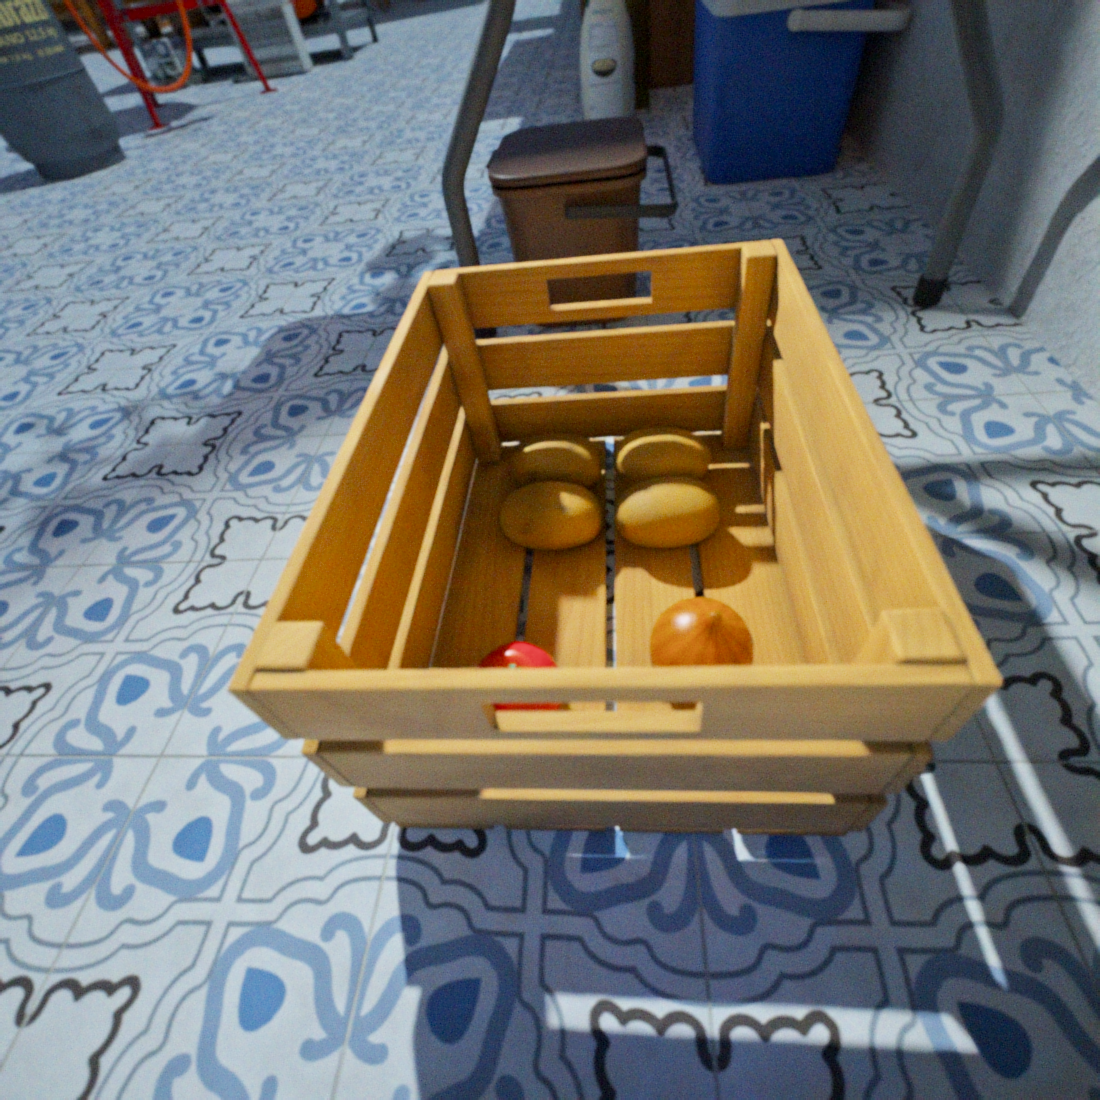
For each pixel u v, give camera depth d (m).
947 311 0.753
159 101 2.545
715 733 0.252
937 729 0.240
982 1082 0.287
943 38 0.867
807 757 0.267
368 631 0.355
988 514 0.524
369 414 0.369
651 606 0.482
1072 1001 0.303
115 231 1.362
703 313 0.817
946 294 0.781
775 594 0.476
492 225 1.128
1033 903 0.332
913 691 0.216
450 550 0.522
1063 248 0.648
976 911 0.333
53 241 1.361
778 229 0.976
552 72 2.050
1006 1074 0.288
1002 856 0.349
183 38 2.755
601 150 0.705
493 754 0.283
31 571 0.609
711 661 0.379
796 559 0.436
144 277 1.142
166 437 0.752
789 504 0.462
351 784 0.328
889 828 0.365
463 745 0.287
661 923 0.345
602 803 0.331
